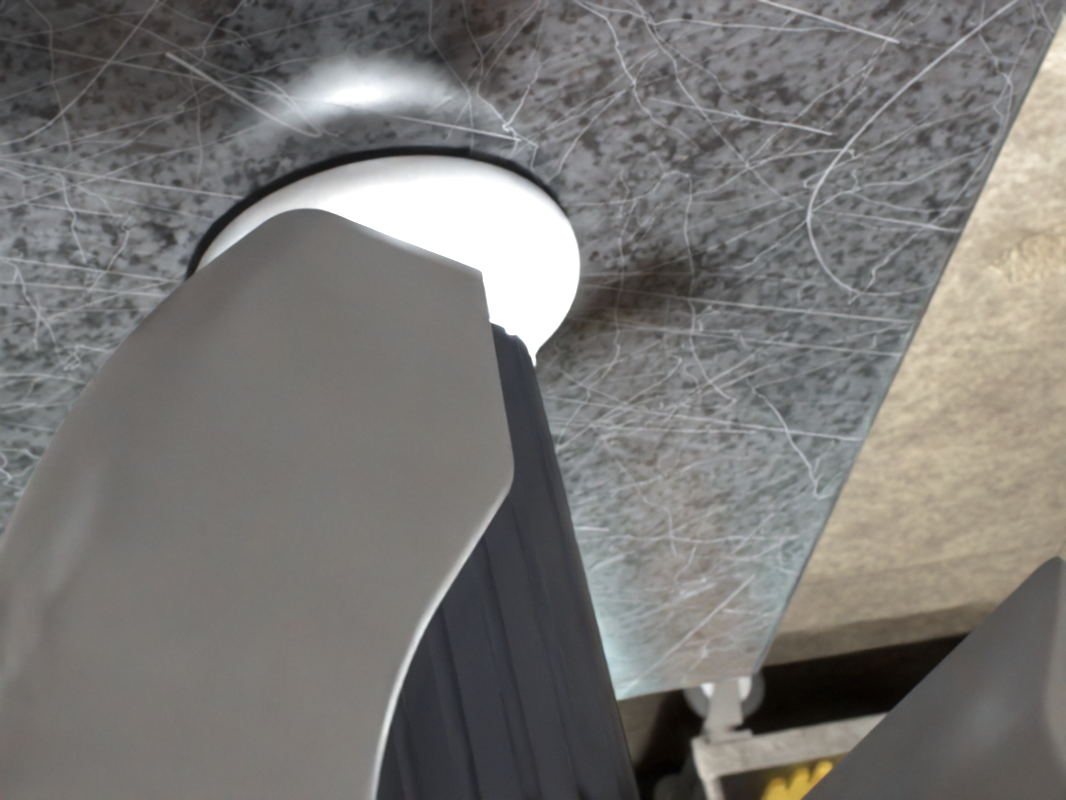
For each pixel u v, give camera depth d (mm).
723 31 278
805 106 297
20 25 248
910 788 139
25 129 265
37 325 304
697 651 478
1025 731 125
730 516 416
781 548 436
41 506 96
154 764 85
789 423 385
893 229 332
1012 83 304
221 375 109
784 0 275
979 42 293
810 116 300
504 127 286
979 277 1893
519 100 282
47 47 253
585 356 347
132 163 276
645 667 480
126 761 85
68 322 305
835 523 2315
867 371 374
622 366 353
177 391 106
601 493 394
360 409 113
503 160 293
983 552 2485
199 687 89
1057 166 1754
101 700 86
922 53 292
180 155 276
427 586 102
